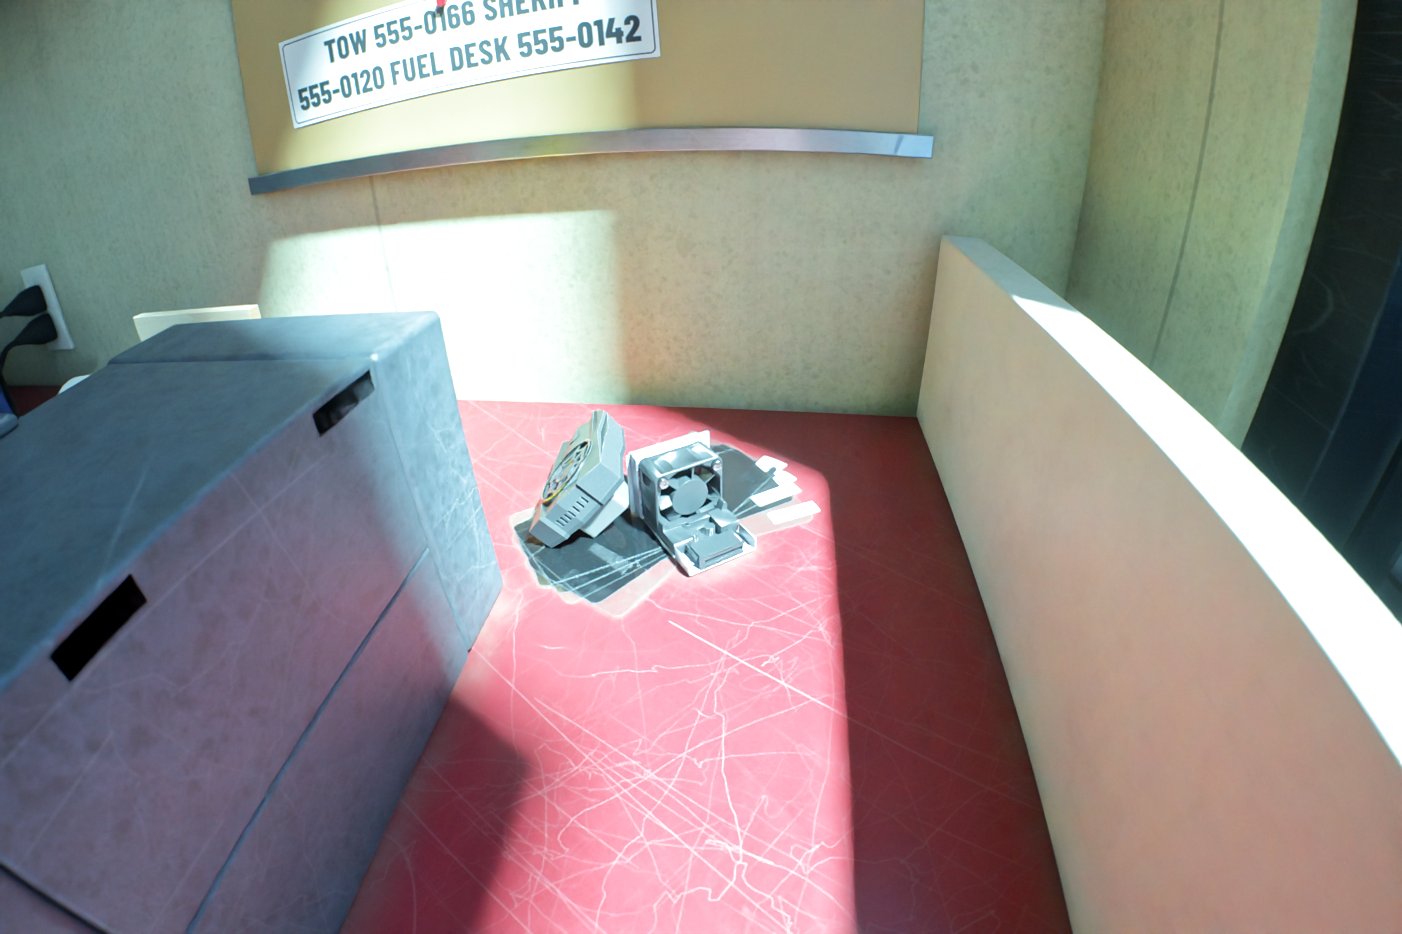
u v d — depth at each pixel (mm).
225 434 138
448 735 223
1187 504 131
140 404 158
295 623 146
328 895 143
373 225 442
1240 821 91
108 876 75
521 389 505
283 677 139
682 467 318
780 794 203
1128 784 138
